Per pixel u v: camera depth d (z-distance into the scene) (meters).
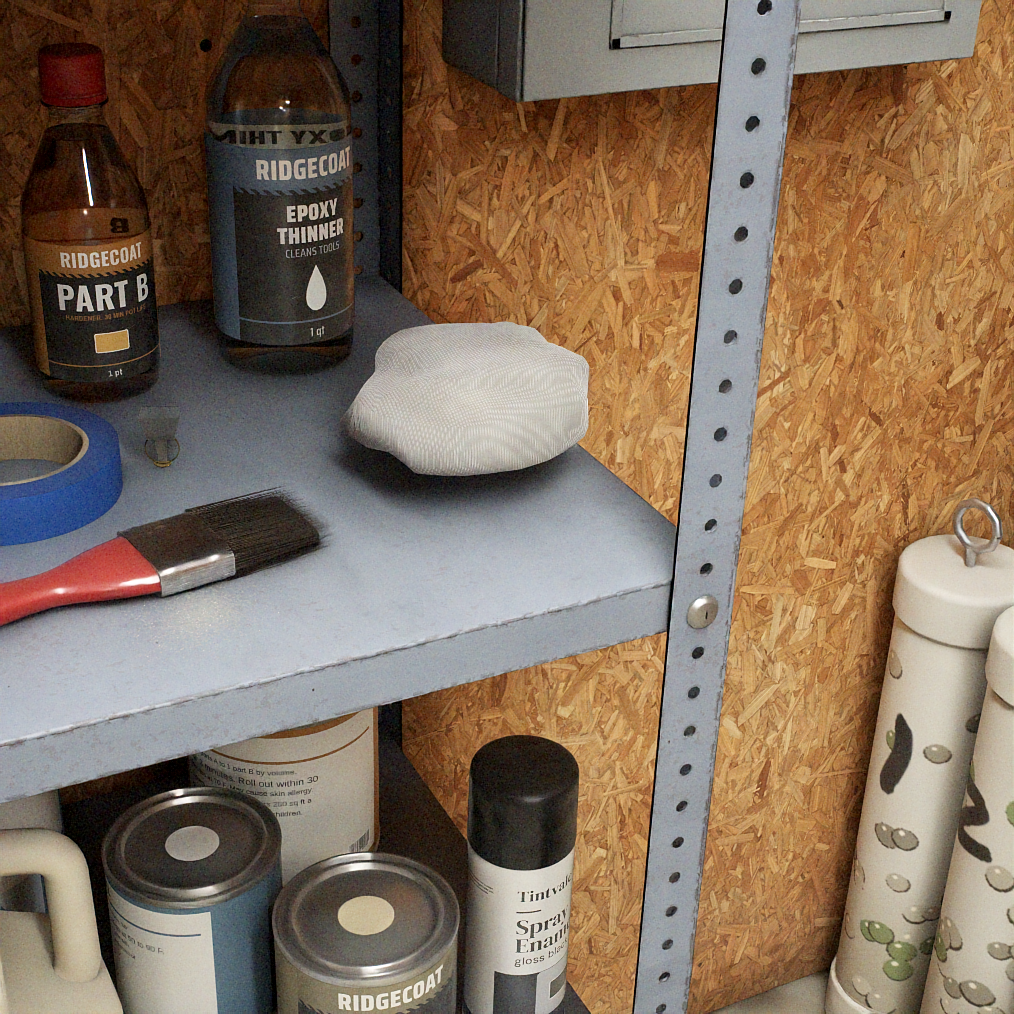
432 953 0.924
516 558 0.798
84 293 0.901
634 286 1.252
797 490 1.429
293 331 0.961
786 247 1.303
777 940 1.706
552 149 1.167
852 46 1.099
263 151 0.909
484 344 0.835
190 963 0.972
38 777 0.672
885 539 1.508
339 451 0.894
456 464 0.807
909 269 1.374
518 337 0.842
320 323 0.966
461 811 1.415
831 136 1.275
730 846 1.603
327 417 0.932
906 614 1.464
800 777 1.605
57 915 0.863
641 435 1.321
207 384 0.966
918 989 1.637
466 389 0.813
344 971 0.907
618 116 1.179
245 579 0.773
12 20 0.963
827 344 1.369
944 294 1.405
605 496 0.858
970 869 1.459
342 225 0.953
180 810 1.025
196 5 1.008
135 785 1.246
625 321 1.263
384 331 1.046
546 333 1.234
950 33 1.132
